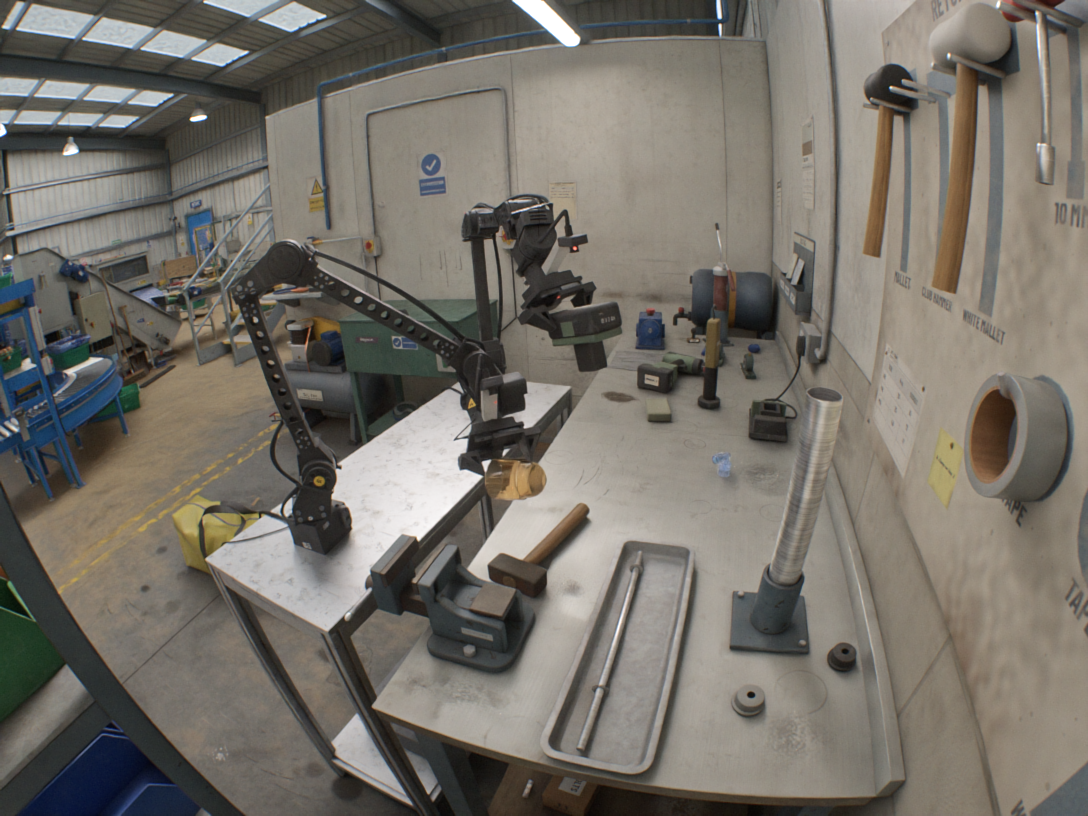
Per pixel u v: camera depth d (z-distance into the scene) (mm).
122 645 1555
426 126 2753
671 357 1801
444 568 719
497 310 3074
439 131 2743
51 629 262
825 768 455
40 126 7694
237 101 9984
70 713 262
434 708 616
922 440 546
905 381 622
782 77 1678
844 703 541
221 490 2836
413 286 3196
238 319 5358
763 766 483
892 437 662
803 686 588
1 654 243
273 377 829
